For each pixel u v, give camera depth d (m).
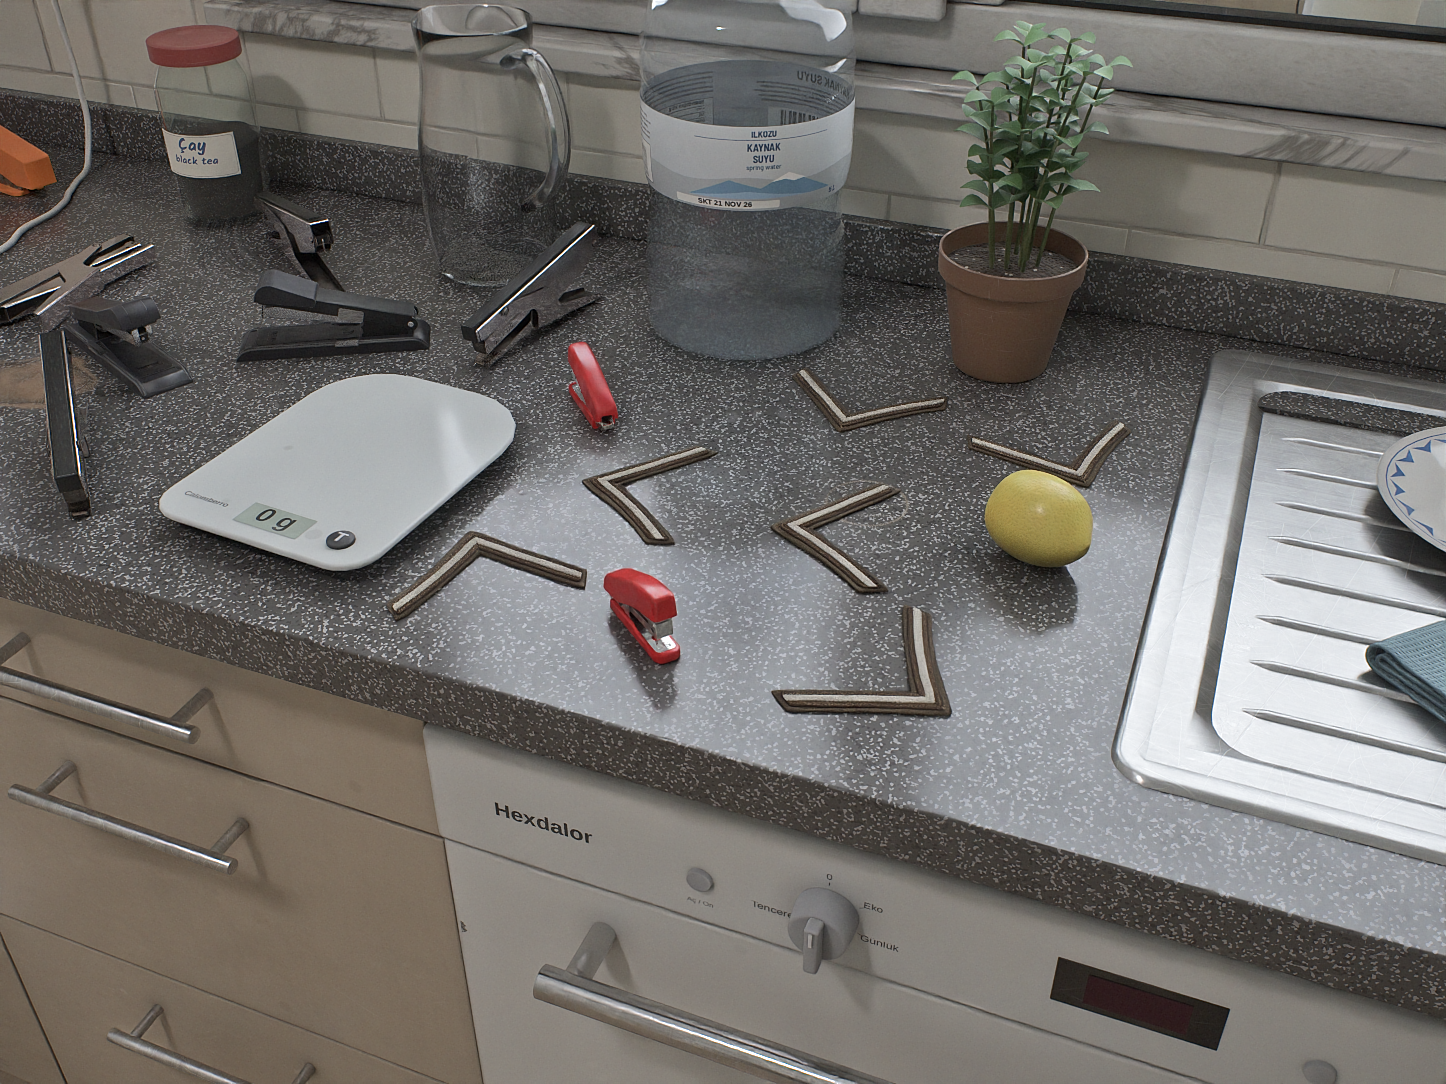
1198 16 1.088
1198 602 0.847
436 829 0.943
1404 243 1.068
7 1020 1.389
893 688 0.786
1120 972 0.750
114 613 0.879
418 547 0.897
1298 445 1.009
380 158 1.361
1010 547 0.863
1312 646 0.823
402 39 1.281
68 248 1.286
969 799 0.715
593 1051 0.995
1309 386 1.068
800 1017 0.883
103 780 1.072
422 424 0.989
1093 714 0.768
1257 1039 0.739
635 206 1.283
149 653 0.959
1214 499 0.940
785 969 0.863
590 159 1.294
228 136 1.282
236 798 1.015
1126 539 0.905
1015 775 0.730
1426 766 0.741
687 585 0.864
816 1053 0.897
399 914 1.017
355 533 0.879
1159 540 0.905
